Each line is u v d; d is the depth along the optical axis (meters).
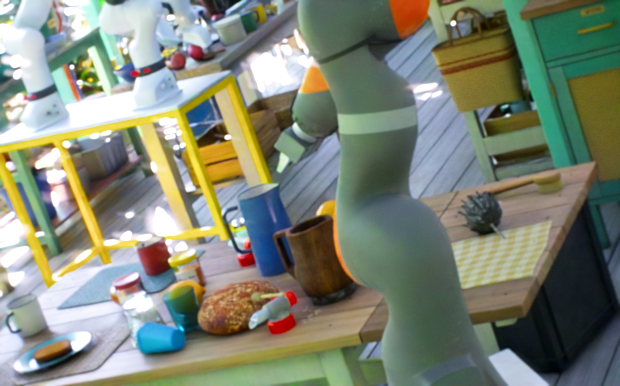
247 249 3.896
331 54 2.671
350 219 2.755
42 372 3.755
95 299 4.167
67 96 9.012
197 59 6.686
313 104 3.081
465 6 5.906
